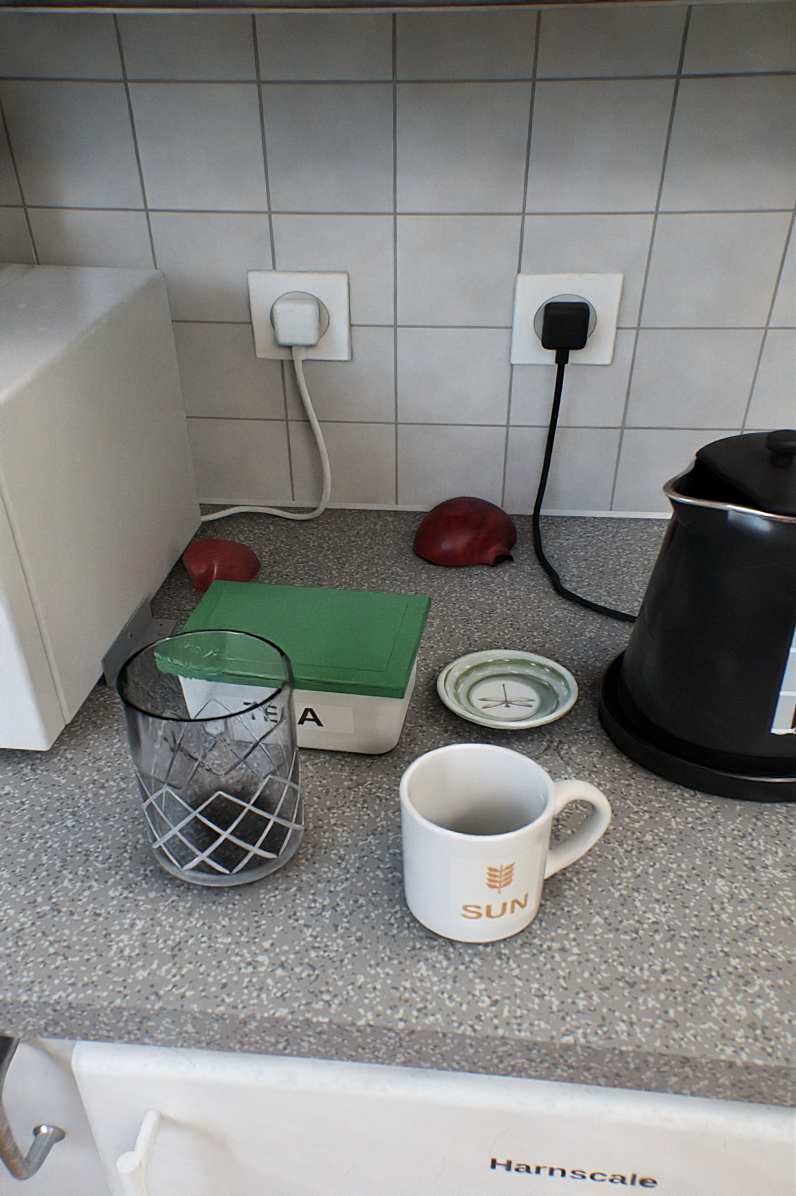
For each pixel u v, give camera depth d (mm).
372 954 586
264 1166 651
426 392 973
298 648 709
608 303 898
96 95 853
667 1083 551
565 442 989
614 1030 545
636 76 806
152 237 915
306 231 897
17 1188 789
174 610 896
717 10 777
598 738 742
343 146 855
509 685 781
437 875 561
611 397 958
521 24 793
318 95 835
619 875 633
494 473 1016
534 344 926
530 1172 620
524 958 583
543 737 743
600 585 920
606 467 1000
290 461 1032
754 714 659
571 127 830
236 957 586
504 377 956
